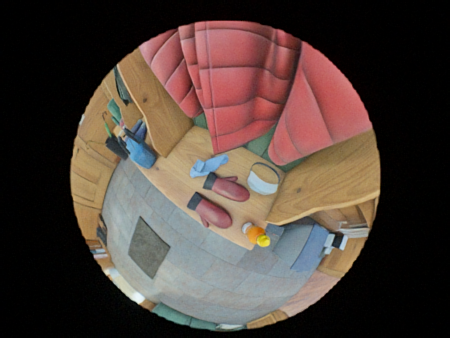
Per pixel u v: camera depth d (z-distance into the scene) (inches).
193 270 27.97
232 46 2.15
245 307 18.46
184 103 10.20
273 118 9.59
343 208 13.86
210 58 2.87
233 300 21.59
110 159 34.12
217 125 8.00
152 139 15.41
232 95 5.61
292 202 12.47
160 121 14.77
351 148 3.74
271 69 4.16
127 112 19.25
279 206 15.84
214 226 17.93
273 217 15.60
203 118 20.51
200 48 2.08
